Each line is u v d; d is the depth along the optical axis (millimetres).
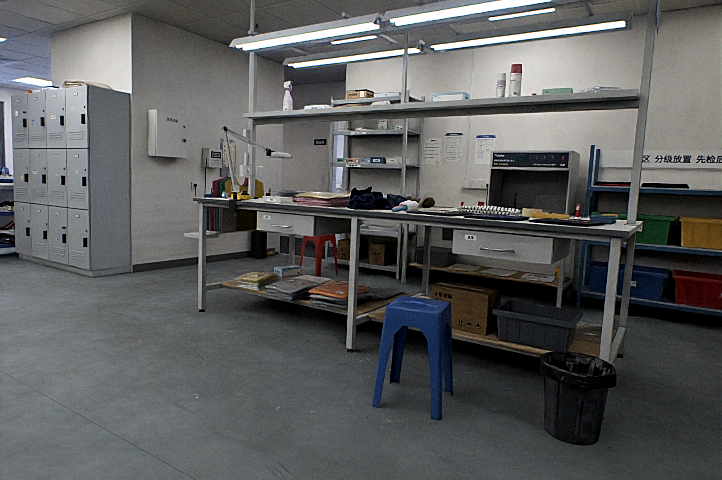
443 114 2971
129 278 4638
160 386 2277
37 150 4982
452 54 5116
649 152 4189
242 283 3578
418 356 2840
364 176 5811
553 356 2090
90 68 5113
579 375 1851
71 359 2559
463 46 3250
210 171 5635
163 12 4647
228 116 5784
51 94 4754
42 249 5058
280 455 1747
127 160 4792
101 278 4583
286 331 3204
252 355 2736
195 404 2112
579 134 4496
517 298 4517
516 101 2620
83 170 4520
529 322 2461
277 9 4431
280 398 2207
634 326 3715
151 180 5010
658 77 4132
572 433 1908
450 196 5229
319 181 7692
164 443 1792
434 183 5321
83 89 4432
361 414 2087
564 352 2114
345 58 3715
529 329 2467
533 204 4666
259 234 6149
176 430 1887
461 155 5132
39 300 3702
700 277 4036
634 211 2447
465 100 2775
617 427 2073
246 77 5964
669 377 2682
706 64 3948
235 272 5177
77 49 5228
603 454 1851
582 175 4505
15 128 5219
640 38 4186
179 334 3046
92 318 3302
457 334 2659
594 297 4148
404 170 5072
